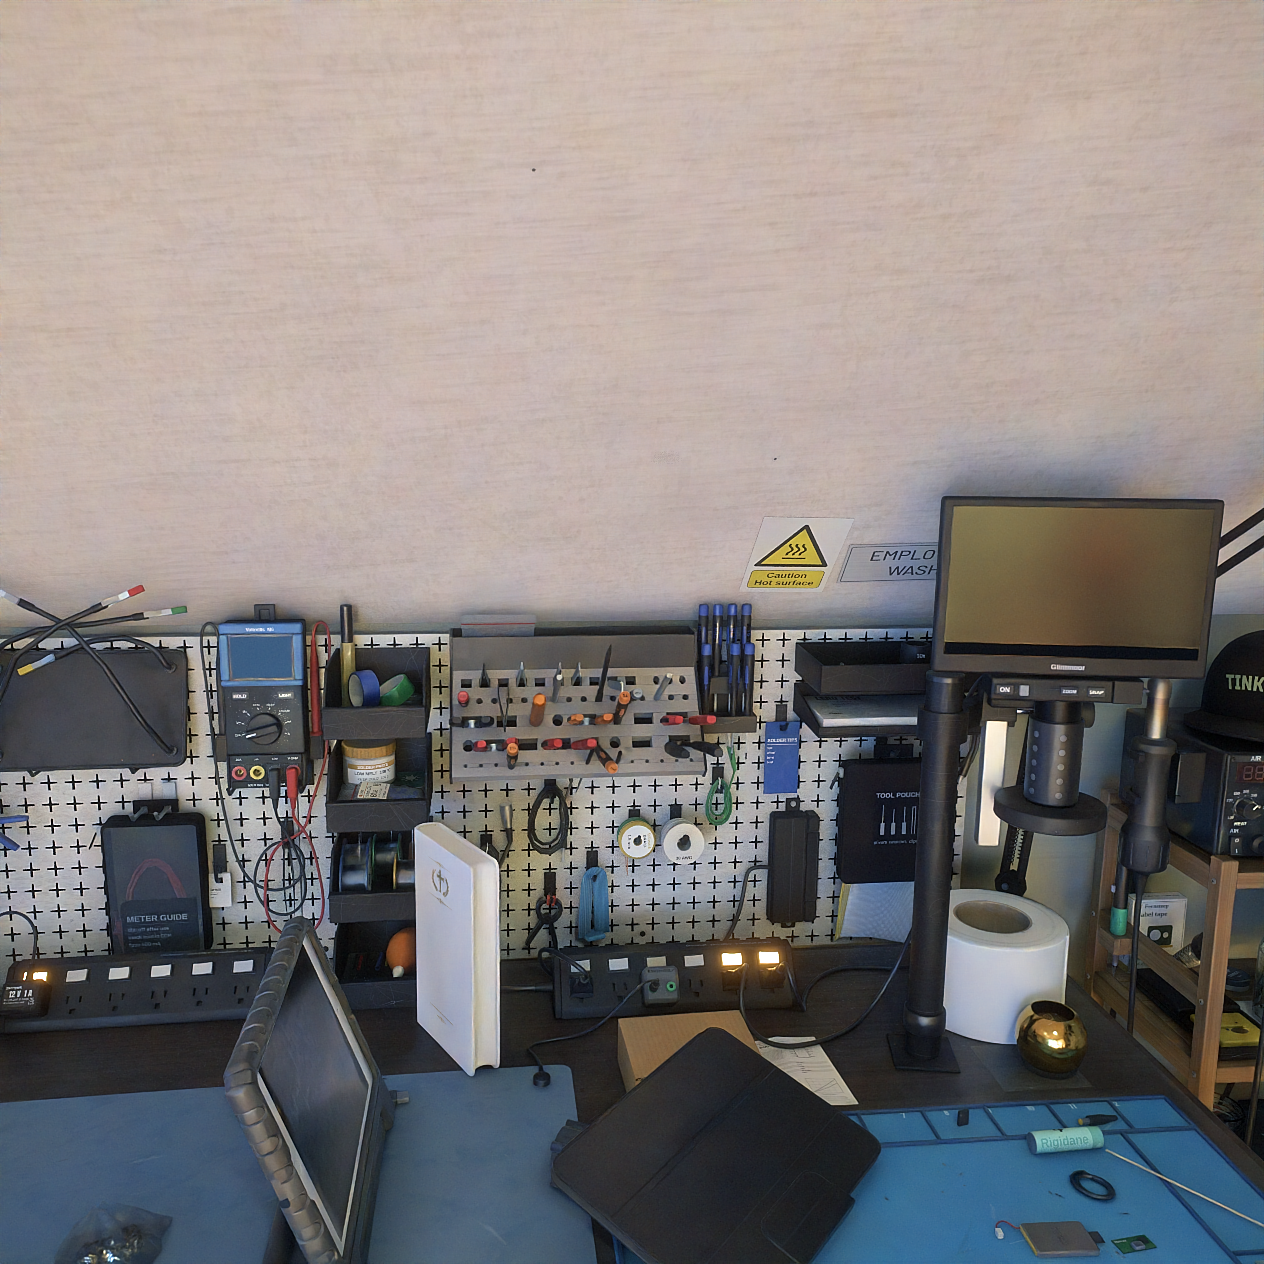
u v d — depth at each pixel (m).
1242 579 1.402
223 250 0.904
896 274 0.975
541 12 0.771
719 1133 0.975
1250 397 1.137
